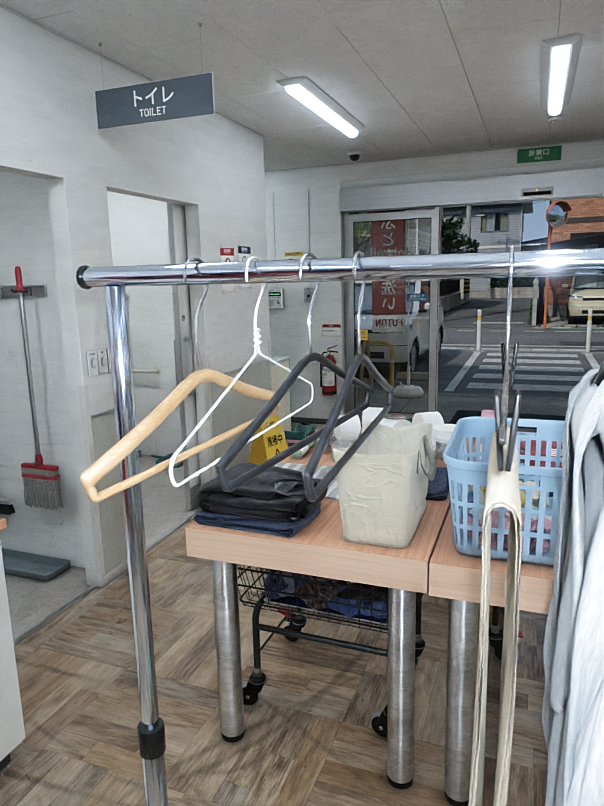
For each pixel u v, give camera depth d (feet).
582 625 1.438
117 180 10.195
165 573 10.780
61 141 8.969
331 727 6.986
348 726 6.995
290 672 7.981
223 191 13.613
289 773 6.352
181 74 10.704
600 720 1.290
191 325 13.319
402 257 2.023
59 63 8.860
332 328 20.677
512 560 1.931
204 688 7.711
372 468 5.579
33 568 11.056
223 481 1.711
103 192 9.883
